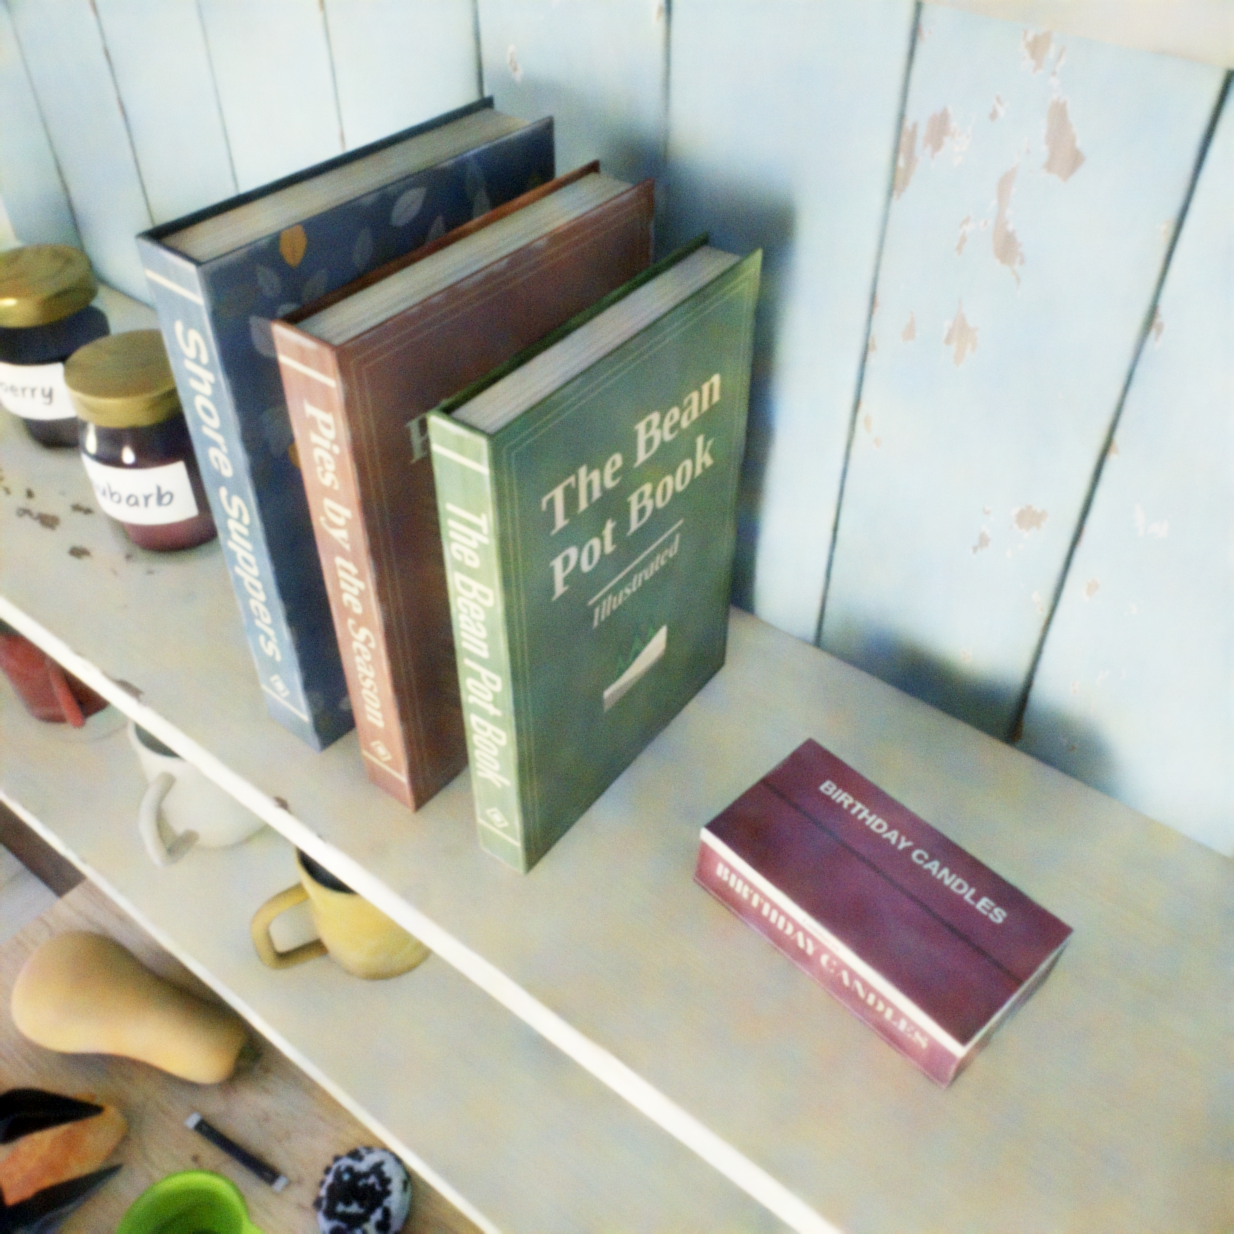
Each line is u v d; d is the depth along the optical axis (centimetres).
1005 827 49.2
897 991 40.0
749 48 42.5
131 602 59.0
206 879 80.5
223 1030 107.6
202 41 61.7
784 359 49.0
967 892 42.8
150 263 38.5
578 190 44.0
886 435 47.8
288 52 58.0
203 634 57.3
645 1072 41.5
